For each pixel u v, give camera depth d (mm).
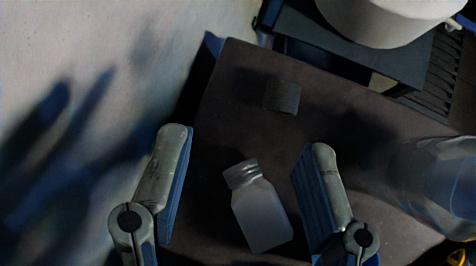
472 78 1129
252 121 374
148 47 280
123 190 341
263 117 373
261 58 377
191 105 479
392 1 381
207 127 379
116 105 264
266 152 371
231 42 381
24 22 128
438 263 341
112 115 263
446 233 342
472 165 287
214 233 373
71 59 181
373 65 596
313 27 612
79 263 277
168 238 109
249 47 379
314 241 118
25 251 182
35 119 166
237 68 379
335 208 112
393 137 357
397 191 353
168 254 378
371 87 1178
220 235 372
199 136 380
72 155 221
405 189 352
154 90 331
